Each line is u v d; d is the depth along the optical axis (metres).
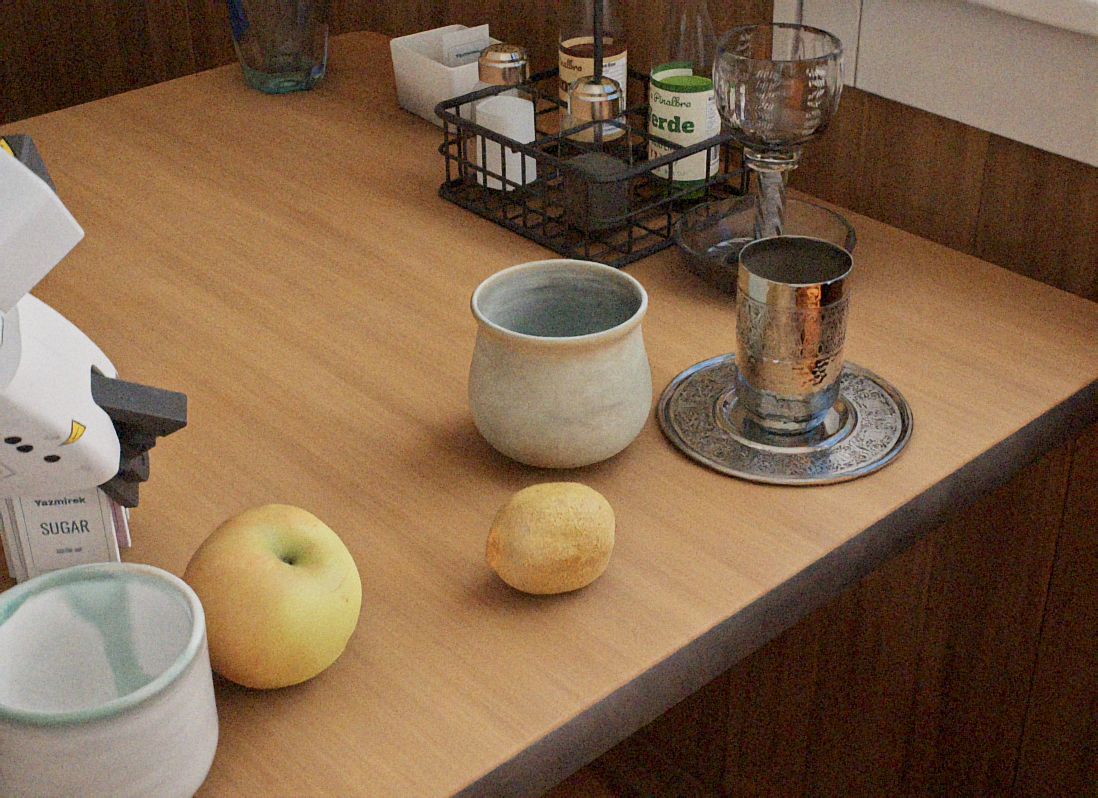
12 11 1.943
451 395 0.826
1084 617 1.064
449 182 1.036
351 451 0.780
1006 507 1.084
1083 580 1.054
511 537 0.654
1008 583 1.107
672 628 0.660
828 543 0.711
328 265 0.961
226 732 0.608
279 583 0.589
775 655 1.338
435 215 1.023
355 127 1.159
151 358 0.863
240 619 0.586
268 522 0.614
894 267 0.952
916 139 1.035
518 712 0.617
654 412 0.810
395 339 0.879
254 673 0.601
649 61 1.205
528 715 0.615
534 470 0.764
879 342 0.872
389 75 1.256
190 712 0.544
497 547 0.660
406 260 0.966
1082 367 0.846
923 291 0.924
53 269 0.959
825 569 0.707
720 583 0.686
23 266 0.477
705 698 1.439
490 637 0.656
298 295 0.926
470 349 0.869
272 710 0.619
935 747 1.223
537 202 1.039
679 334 0.881
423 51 1.190
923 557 1.162
